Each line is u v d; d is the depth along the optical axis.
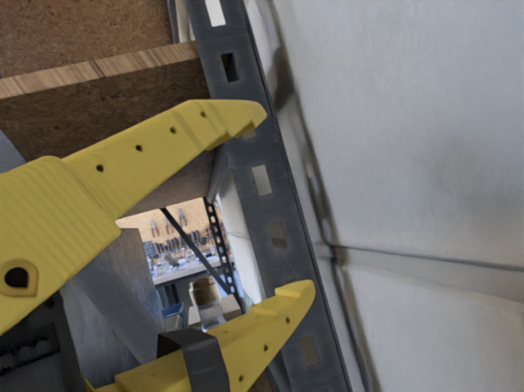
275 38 0.271
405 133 0.148
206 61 0.240
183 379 0.081
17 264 0.057
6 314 0.053
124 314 0.227
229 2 0.244
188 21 0.792
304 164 0.283
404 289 0.182
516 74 0.095
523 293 0.116
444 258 0.147
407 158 0.151
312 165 0.266
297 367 0.238
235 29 0.243
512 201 0.107
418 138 0.141
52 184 0.061
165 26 0.817
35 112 0.258
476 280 0.136
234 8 0.244
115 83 0.248
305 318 0.240
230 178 0.813
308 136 0.258
